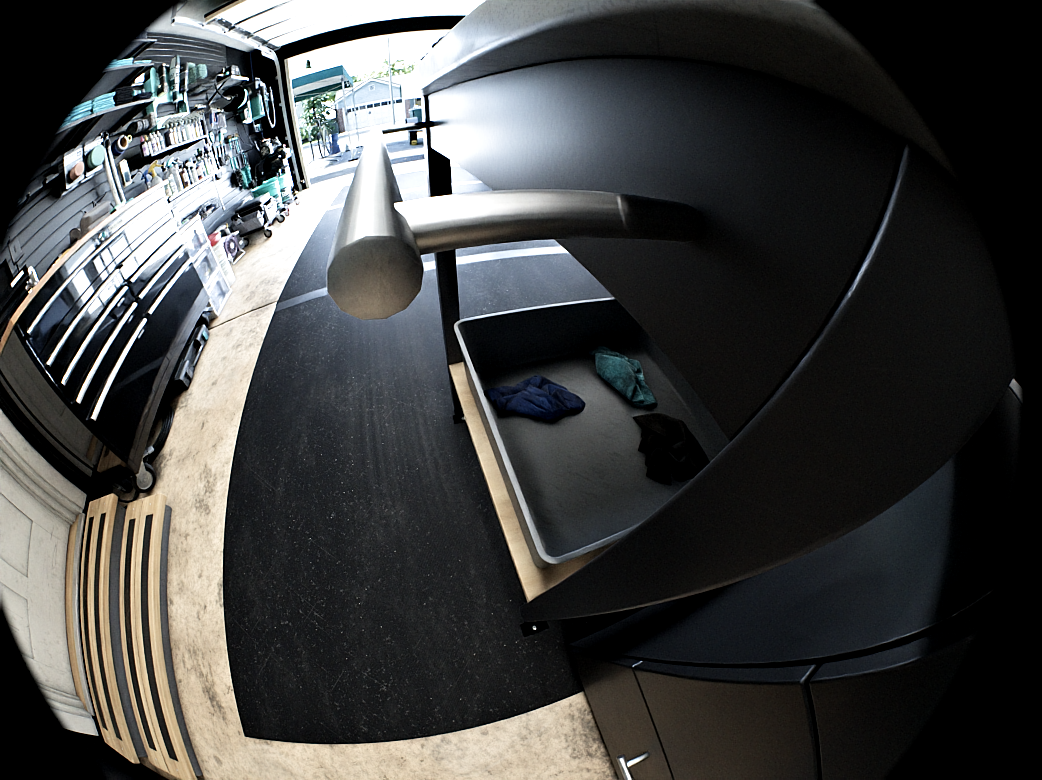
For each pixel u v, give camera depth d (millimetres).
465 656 623
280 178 2260
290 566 713
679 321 90
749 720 106
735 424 77
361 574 723
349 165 4092
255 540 741
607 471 660
